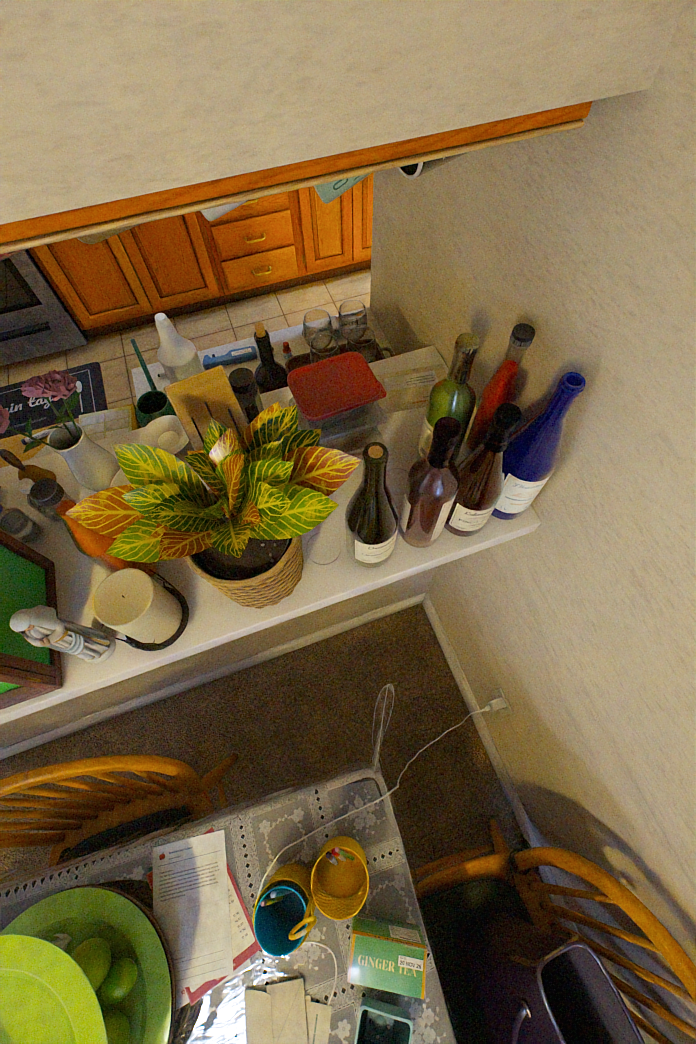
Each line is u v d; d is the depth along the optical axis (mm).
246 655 1693
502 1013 854
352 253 2661
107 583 657
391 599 1744
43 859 1532
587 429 654
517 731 1324
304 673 1791
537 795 1331
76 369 2507
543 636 983
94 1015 630
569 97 412
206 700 1750
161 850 915
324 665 1804
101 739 1693
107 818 1204
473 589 1307
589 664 842
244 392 860
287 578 706
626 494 620
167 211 379
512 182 643
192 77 314
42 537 840
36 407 2388
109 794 1132
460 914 1081
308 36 317
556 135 547
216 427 599
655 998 1009
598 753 913
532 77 388
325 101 351
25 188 332
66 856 1152
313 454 564
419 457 911
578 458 692
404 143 400
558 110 422
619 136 473
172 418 940
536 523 844
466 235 792
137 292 2404
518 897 1107
